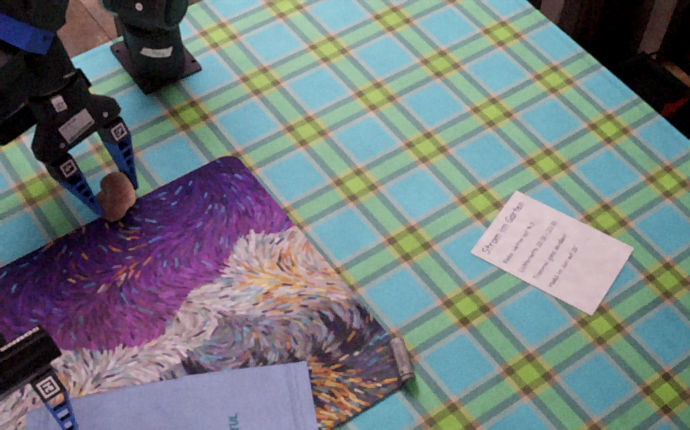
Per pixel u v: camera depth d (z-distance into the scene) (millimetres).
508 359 1035
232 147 1188
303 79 1252
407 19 1317
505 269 1096
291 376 1012
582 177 1173
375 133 1204
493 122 1218
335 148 1190
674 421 997
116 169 1166
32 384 874
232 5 1326
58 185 1151
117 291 1067
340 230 1123
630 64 1967
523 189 1161
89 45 2402
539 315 1066
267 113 1219
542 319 1063
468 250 1111
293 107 1225
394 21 1314
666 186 1168
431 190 1157
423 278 1089
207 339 1037
